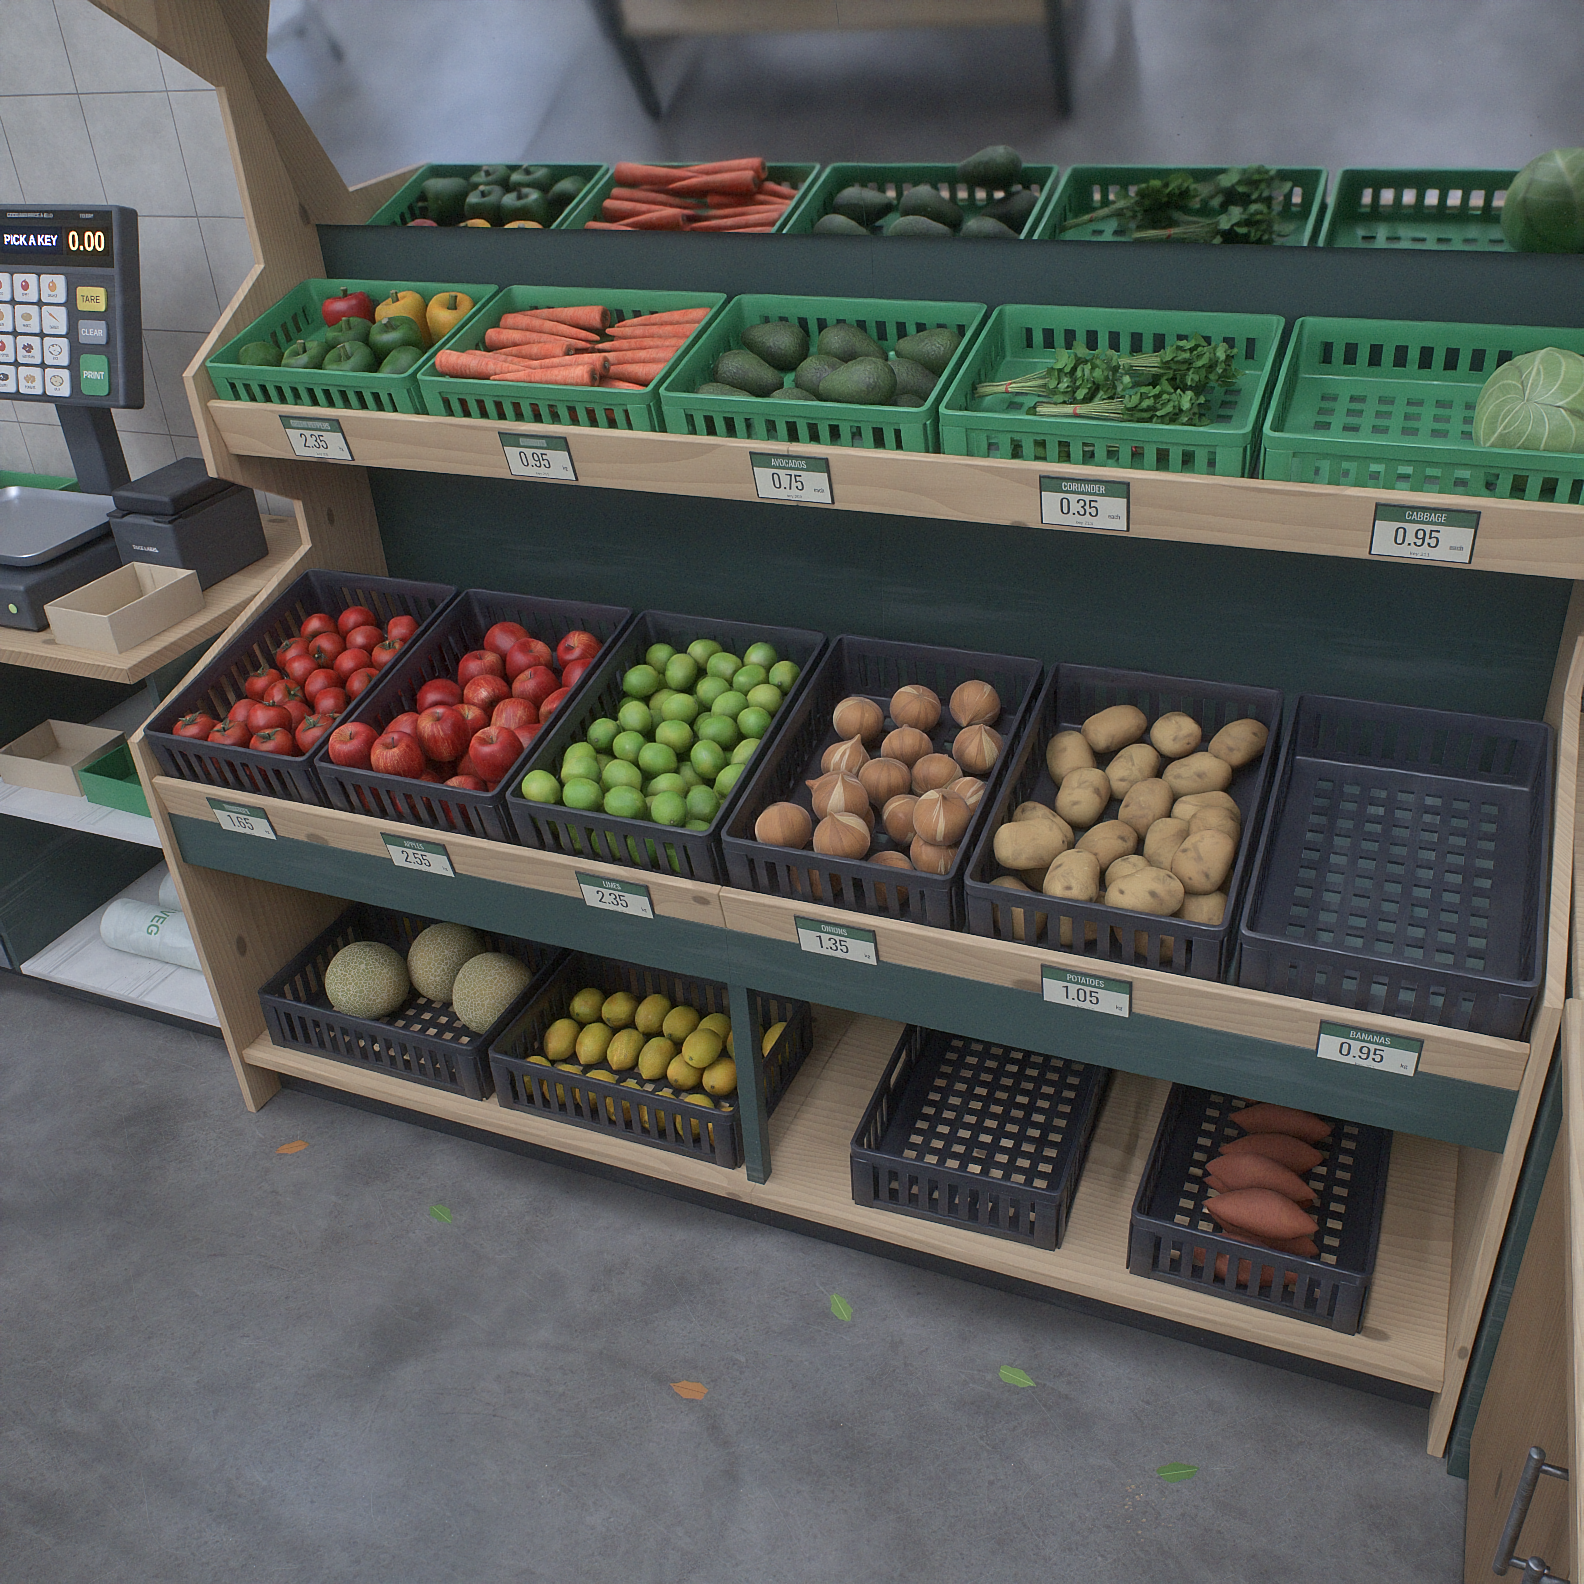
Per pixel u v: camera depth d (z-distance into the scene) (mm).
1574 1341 1179
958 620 2366
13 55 2556
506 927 2186
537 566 2639
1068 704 2138
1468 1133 1716
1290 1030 1738
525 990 2532
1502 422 1636
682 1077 2423
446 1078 2480
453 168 2266
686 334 2159
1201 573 2172
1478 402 1688
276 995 2677
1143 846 1964
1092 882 1782
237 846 2339
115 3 2039
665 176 2145
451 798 2086
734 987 2085
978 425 1845
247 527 2597
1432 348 1903
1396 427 1824
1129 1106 2375
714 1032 2430
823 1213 2221
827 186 2065
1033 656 2346
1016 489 1868
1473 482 1663
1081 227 1975
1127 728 2051
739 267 2215
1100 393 1837
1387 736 2185
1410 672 2124
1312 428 1849
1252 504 1760
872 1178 2188
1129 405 1795
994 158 1949
